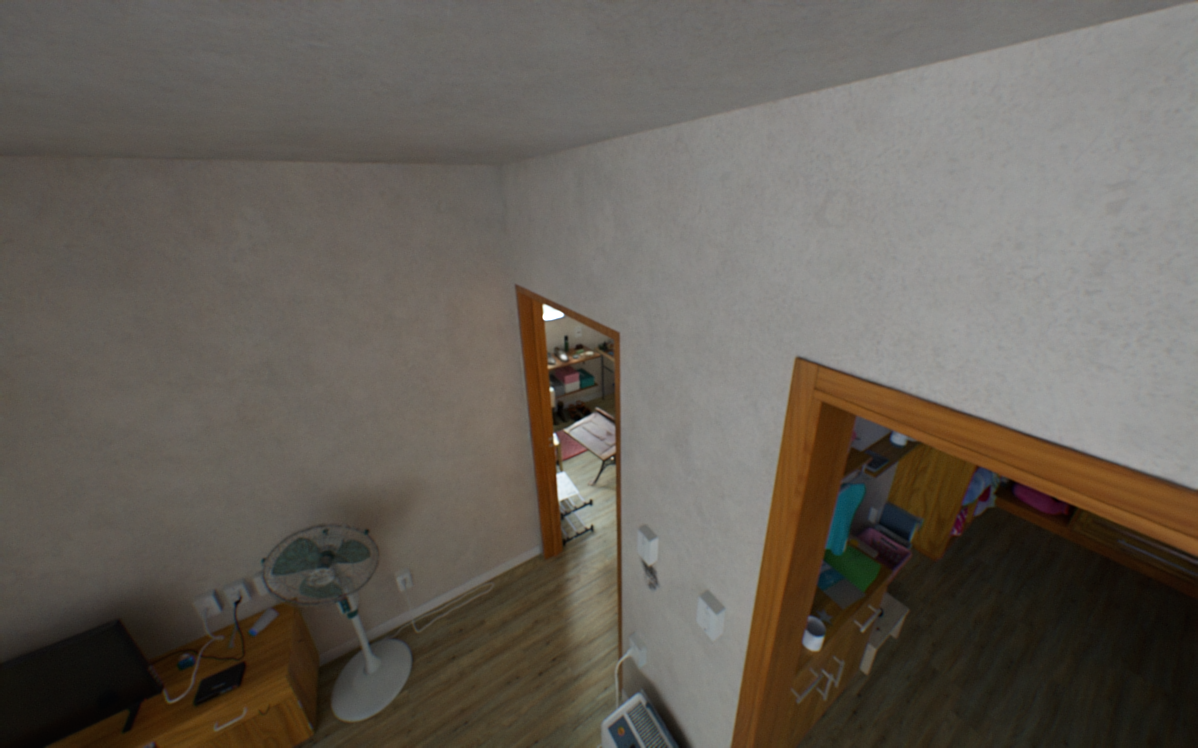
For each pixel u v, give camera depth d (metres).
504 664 2.279
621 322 1.353
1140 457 0.460
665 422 1.255
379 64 0.494
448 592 2.628
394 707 2.097
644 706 1.664
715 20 0.391
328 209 1.707
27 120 0.757
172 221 1.468
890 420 0.673
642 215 1.138
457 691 2.159
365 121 0.840
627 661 1.954
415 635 2.442
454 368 2.215
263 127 0.880
